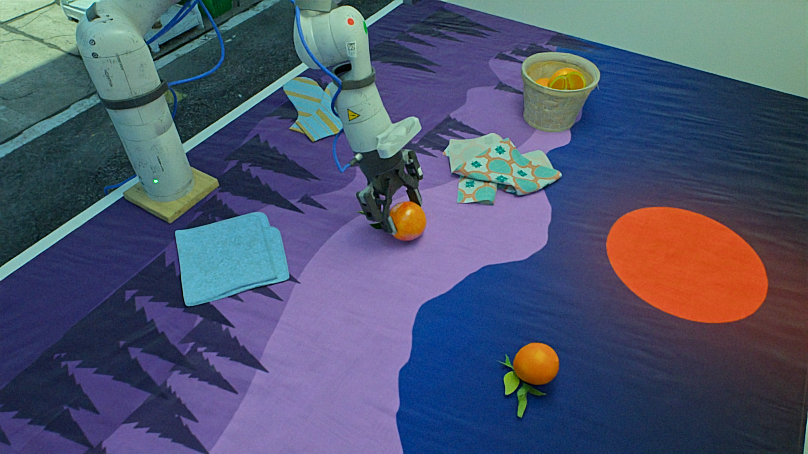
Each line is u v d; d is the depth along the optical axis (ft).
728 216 3.375
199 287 2.921
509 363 2.629
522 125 4.014
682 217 3.366
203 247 3.118
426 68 4.559
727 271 3.071
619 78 4.477
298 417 2.458
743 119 4.091
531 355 2.453
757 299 2.939
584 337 2.763
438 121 4.039
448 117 4.076
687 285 2.999
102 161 8.351
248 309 2.861
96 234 3.220
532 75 4.019
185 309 2.858
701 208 3.422
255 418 2.453
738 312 2.879
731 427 2.447
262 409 2.483
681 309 2.888
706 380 2.605
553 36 4.965
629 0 4.531
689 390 2.568
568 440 2.398
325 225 3.289
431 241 3.207
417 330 2.782
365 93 2.601
